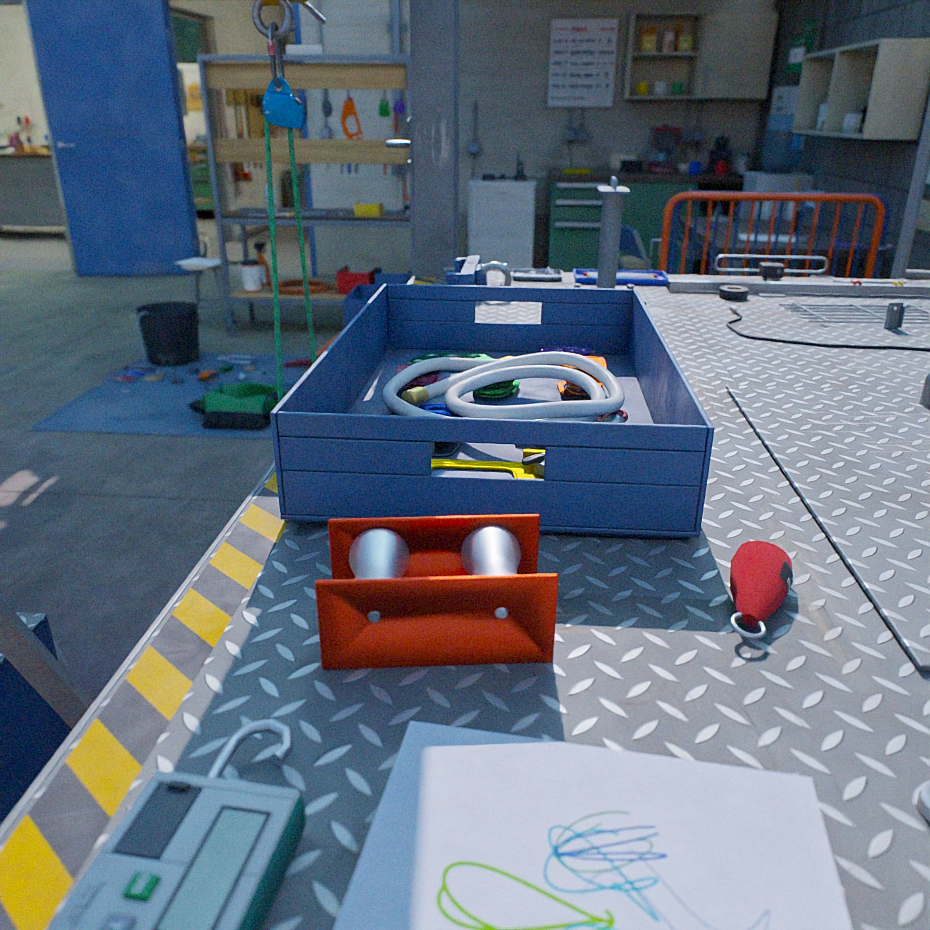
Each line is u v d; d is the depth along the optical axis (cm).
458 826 45.2
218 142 461.9
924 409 107.9
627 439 71.2
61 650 213.0
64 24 609.7
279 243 863.6
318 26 612.5
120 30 614.8
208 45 794.2
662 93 594.5
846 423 102.8
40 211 861.2
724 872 42.6
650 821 45.6
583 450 71.9
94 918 36.7
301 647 60.5
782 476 89.6
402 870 42.6
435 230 191.8
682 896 41.3
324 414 72.6
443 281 190.7
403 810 46.2
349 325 102.5
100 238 673.9
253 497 83.9
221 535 76.3
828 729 52.8
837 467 90.0
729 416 107.2
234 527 77.8
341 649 57.3
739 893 41.4
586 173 593.3
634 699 55.4
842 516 79.1
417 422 72.1
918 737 52.2
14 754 134.1
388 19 608.6
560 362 108.4
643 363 110.7
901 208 372.7
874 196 331.9
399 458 73.7
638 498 73.4
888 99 353.3
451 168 185.8
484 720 53.4
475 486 74.2
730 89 581.2
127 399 396.4
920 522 78.0
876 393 113.9
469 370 107.7
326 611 55.9
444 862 43.0
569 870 42.6
